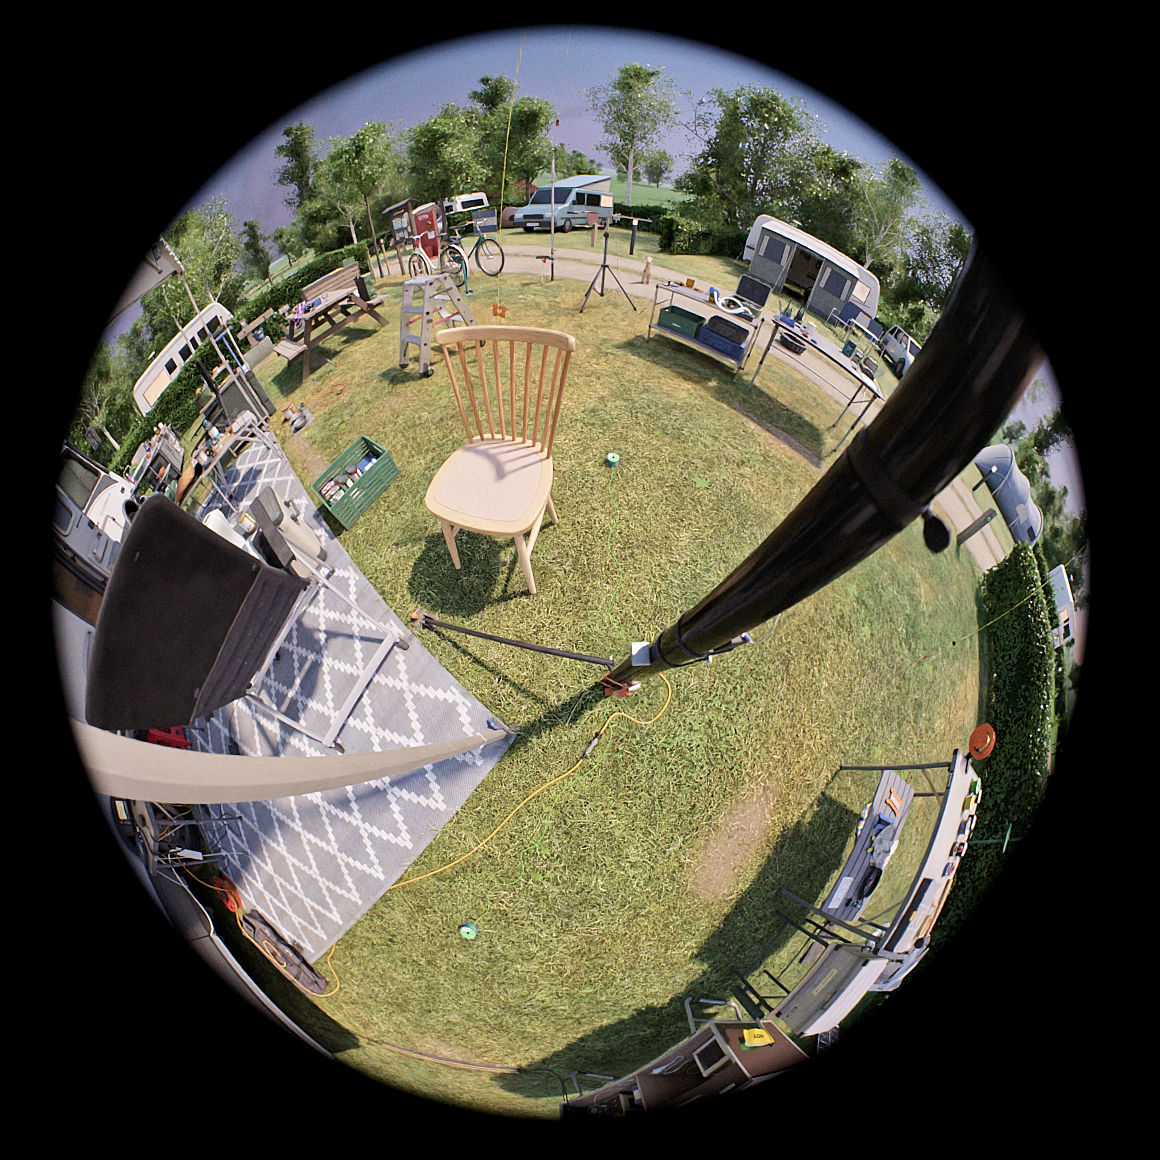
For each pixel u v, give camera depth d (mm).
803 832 830
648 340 2367
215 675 400
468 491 985
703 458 1708
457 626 1131
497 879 808
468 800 949
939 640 1179
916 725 953
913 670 1122
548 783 992
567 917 738
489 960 589
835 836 780
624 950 648
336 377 2258
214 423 1125
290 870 616
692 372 2184
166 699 216
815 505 160
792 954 463
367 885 701
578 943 673
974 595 1353
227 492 1620
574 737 1076
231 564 384
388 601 1265
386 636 1204
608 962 611
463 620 1258
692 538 1462
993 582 1143
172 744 561
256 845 612
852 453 122
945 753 794
